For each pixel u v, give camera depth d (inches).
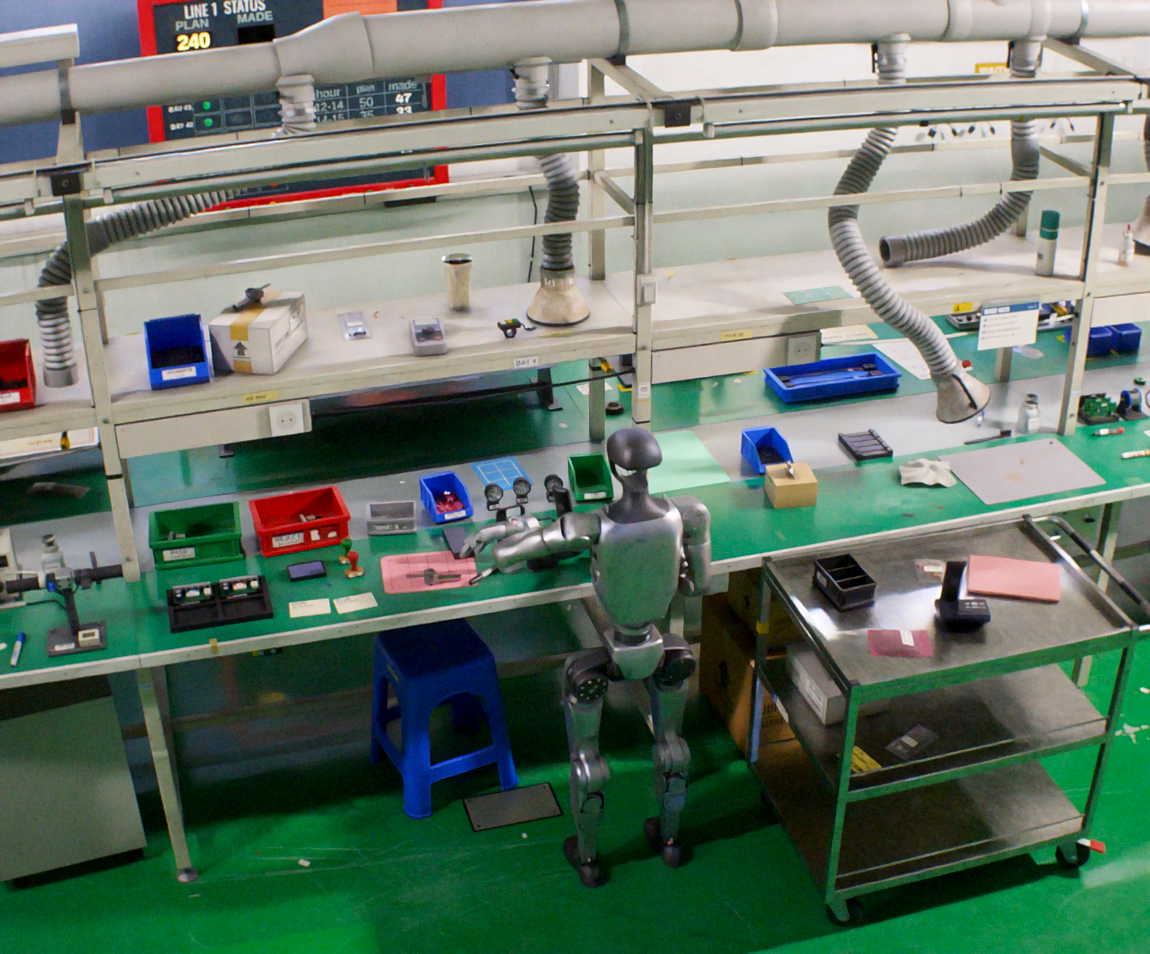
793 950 149.89
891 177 281.70
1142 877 156.23
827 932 151.95
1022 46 163.46
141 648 143.80
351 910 155.92
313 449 179.31
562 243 157.16
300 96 143.61
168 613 147.89
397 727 183.50
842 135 274.83
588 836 157.39
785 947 150.31
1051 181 163.19
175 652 143.41
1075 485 169.02
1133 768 172.66
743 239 279.33
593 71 159.21
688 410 186.90
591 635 200.20
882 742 148.54
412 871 161.27
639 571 140.97
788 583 152.71
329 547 159.94
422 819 168.75
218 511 161.88
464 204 261.30
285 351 152.32
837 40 156.29
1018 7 158.91
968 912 153.43
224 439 149.96
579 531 138.77
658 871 160.88
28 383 143.36
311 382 149.87
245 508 167.39
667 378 160.84
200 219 155.27
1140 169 296.52
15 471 175.62
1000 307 168.35
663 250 275.92
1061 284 169.64
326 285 261.15
